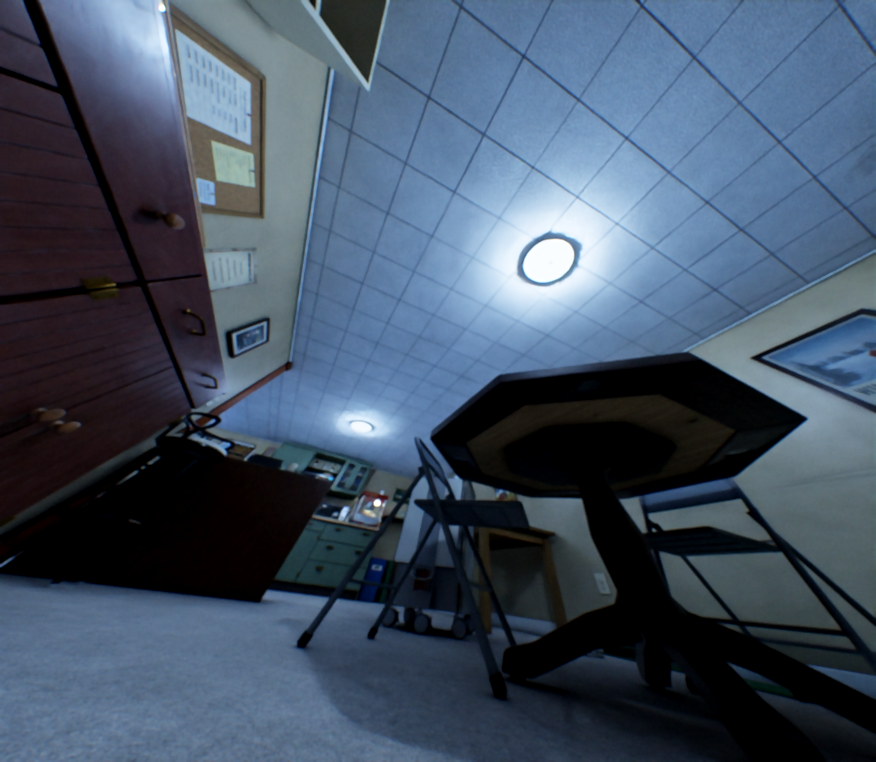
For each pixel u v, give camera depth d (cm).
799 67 100.3
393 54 108.5
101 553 122.6
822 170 121.0
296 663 45.7
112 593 95.8
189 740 21.8
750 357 163.0
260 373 226.4
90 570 110.5
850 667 87.6
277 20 76.0
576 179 133.0
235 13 75.5
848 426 116.5
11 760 17.4
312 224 163.6
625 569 62.5
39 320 42.4
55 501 118.5
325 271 187.3
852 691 42.8
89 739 20.3
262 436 423.5
